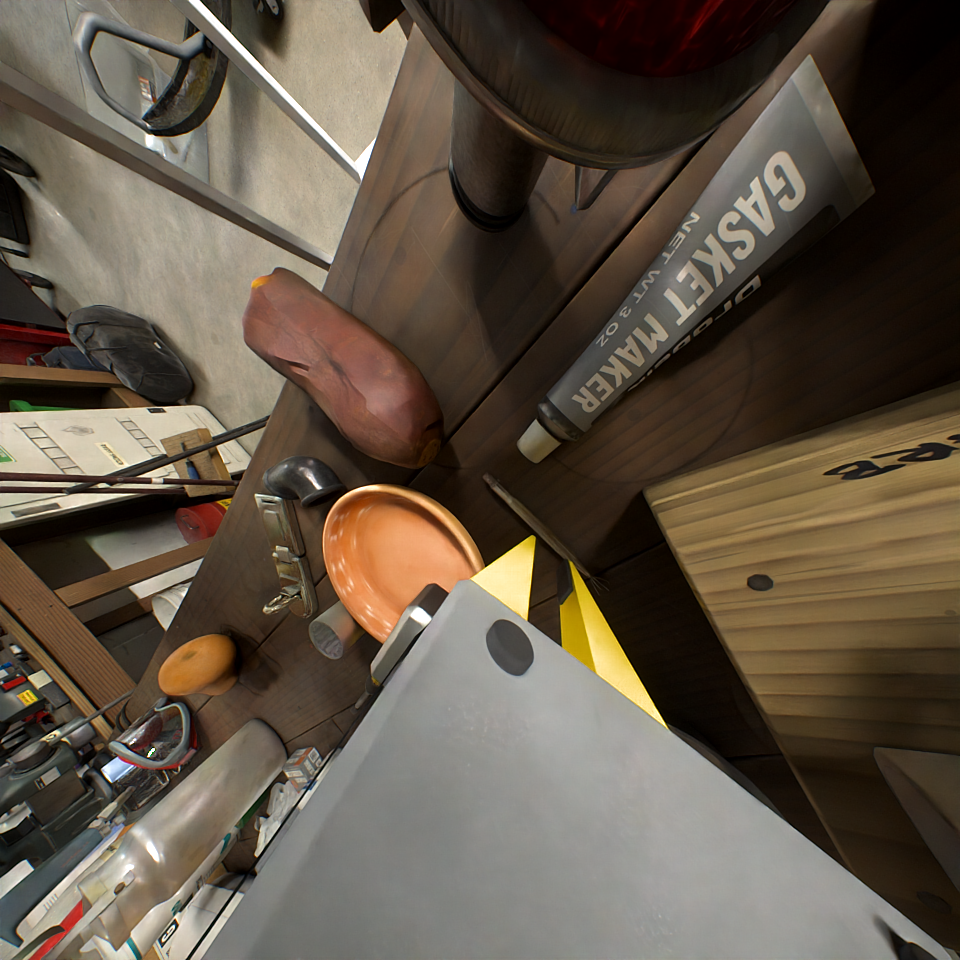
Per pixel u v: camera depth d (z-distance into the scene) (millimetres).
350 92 1037
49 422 1410
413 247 169
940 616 75
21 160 1730
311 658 362
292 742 453
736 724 180
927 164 104
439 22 51
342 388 143
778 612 86
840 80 105
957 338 110
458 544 211
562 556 182
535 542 141
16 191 1855
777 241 110
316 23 1022
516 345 162
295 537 289
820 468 98
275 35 1081
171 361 1731
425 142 153
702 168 120
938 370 114
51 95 365
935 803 59
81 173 1633
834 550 77
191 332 1709
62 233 1843
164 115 1067
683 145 66
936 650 77
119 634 1568
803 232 109
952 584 72
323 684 369
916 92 101
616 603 186
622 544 173
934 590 74
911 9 99
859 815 95
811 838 184
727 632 93
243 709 488
